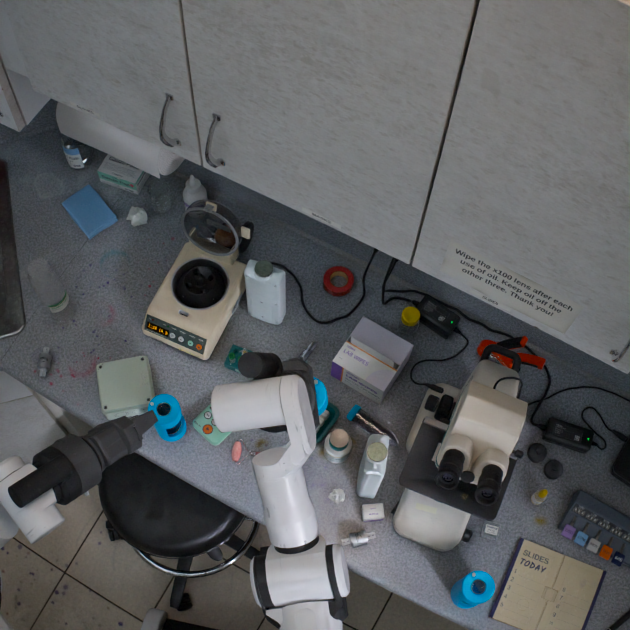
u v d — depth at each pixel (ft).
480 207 3.163
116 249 6.115
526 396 5.726
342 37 2.741
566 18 2.184
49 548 8.017
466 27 2.421
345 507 5.360
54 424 7.141
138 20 3.211
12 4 3.539
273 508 3.701
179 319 5.595
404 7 2.478
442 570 5.196
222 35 3.046
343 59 2.837
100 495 6.343
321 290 6.024
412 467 4.868
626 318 3.254
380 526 5.312
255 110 3.370
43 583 7.855
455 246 3.472
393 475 5.462
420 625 7.837
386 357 5.409
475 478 4.091
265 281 5.347
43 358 5.628
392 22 2.562
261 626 7.790
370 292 6.030
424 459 4.891
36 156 6.464
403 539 5.279
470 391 4.187
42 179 6.368
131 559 8.020
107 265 6.055
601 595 5.128
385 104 2.934
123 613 7.777
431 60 2.624
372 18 2.591
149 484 6.328
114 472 6.362
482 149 2.872
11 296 5.911
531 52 2.370
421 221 3.495
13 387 6.228
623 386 5.698
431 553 5.243
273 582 3.655
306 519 3.721
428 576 5.177
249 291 5.561
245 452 5.496
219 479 5.411
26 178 6.370
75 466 3.839
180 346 5.639
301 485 3.717
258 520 5.339
